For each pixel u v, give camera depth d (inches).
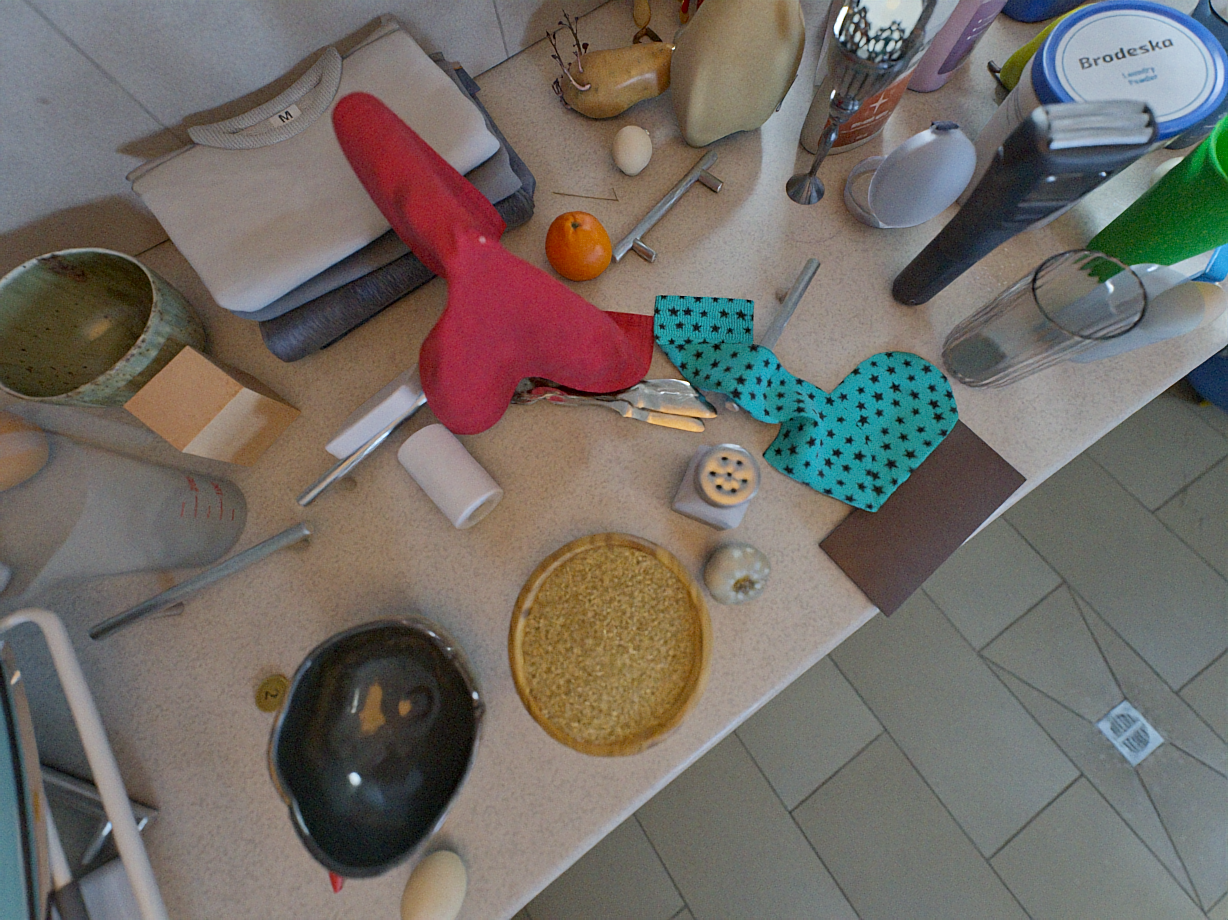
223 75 14.89
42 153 14.14
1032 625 46.34
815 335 16.11
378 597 14.30
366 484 15.19
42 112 13.51
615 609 12.12
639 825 42.92
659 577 12.41
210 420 13.34
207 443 13.63
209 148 14.67
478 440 15.47
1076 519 48.73
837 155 17.94
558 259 15.53
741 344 14.61
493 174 14.78
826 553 14.15
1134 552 47.84
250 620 14.23
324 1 14.87
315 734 11.82
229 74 14.95
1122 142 9.92
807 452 14.10
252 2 14.04
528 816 12.80
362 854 10.39
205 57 14.38
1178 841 42.05
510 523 14.77
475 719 10.78
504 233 17.43
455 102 14.46
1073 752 43.71
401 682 13.00
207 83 14.84
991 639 46.12
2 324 14.45
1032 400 15.36
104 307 16.02
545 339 12.41
